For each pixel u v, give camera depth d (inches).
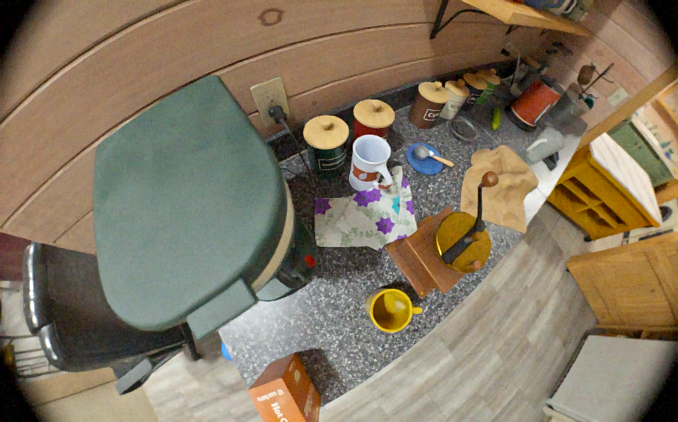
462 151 23.69
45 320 7.96
